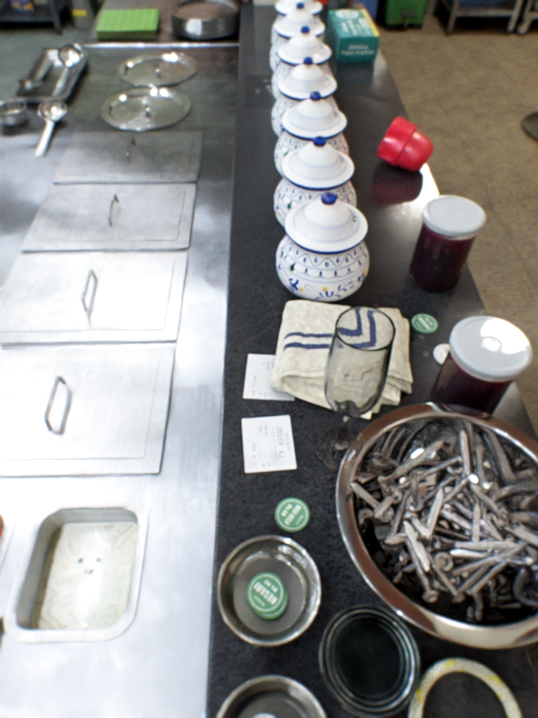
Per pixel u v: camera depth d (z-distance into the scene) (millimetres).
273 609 475
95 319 918
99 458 743
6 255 1044
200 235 1086
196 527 684
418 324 713
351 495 486
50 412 792
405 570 497
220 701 437
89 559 697
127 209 1133
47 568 689
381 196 917
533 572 478
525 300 2202
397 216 878
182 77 1578
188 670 579
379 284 769
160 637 600
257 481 566
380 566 474
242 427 610
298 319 674
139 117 1429
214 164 1266
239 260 805
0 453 747
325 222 659
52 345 889
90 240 1063
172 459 748
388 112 1122
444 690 442
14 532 680
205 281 994
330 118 860
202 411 802
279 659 456
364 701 412
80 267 1009
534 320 2126
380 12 4462
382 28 4258
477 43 4045
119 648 593
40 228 1092
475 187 2755
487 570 485
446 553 496
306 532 529
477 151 2994
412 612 420
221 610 455
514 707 426
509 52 3928
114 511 701
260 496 554
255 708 432
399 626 446
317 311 686
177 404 810
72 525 726
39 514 693
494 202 2666
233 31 1879
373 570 441
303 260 688
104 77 1591
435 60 3836
